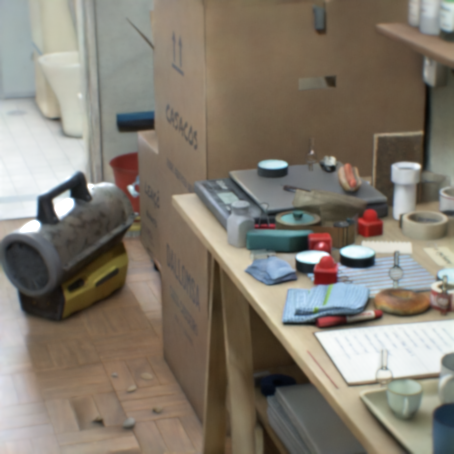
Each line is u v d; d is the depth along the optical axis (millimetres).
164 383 3899
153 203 4457
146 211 4579
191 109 3388
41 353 4109
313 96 3326
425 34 3078
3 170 5991
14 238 4225
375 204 3017
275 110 3310
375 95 3375
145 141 4471
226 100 3263
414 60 3373
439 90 3389
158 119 3785
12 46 7149
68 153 6251
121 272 4547
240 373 3105
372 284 2648
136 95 5313
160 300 4509
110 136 5339
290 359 3564
